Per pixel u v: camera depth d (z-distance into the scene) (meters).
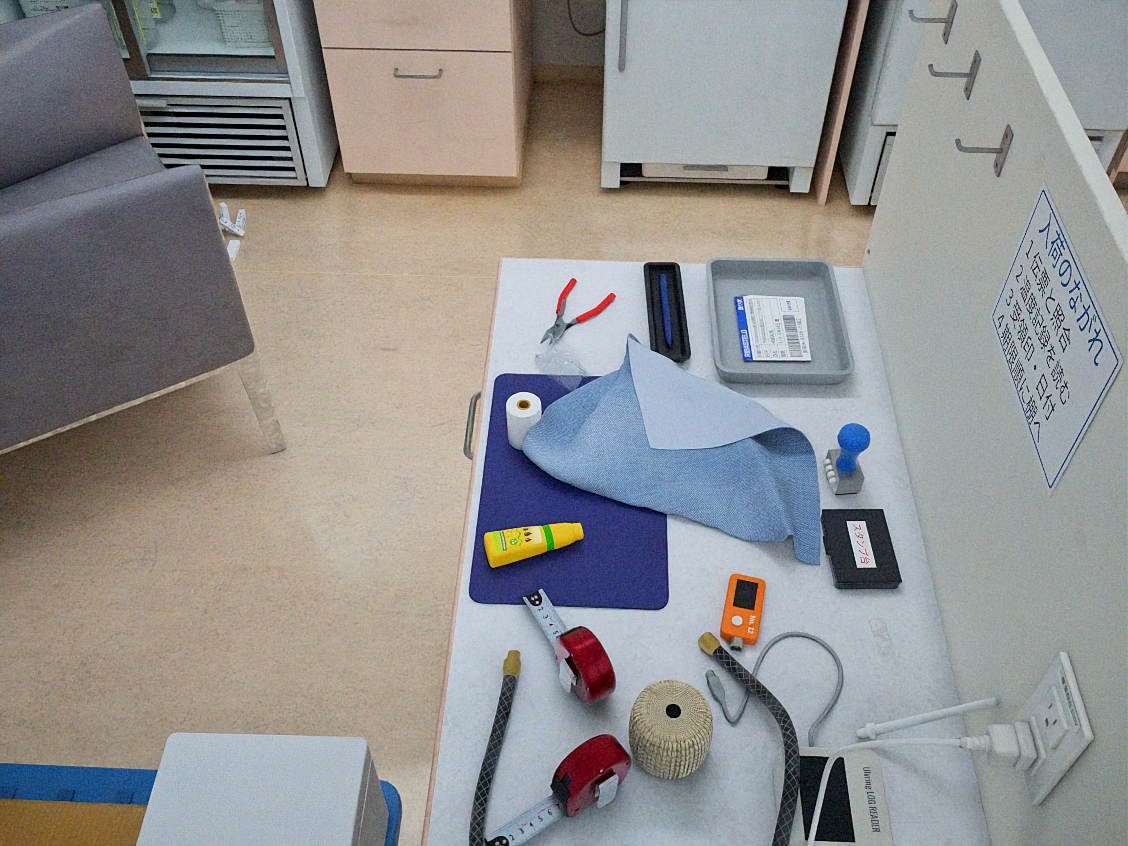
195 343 1.975
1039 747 0.818
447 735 1.005
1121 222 0.755
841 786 0.925
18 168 2.137
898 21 2.409
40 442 2.314
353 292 2.646
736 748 0.996
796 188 2.854
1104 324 0.753
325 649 1.970
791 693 1.034
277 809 1.355
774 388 1.311
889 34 2.490
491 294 2.640
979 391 0.998
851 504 1.189
